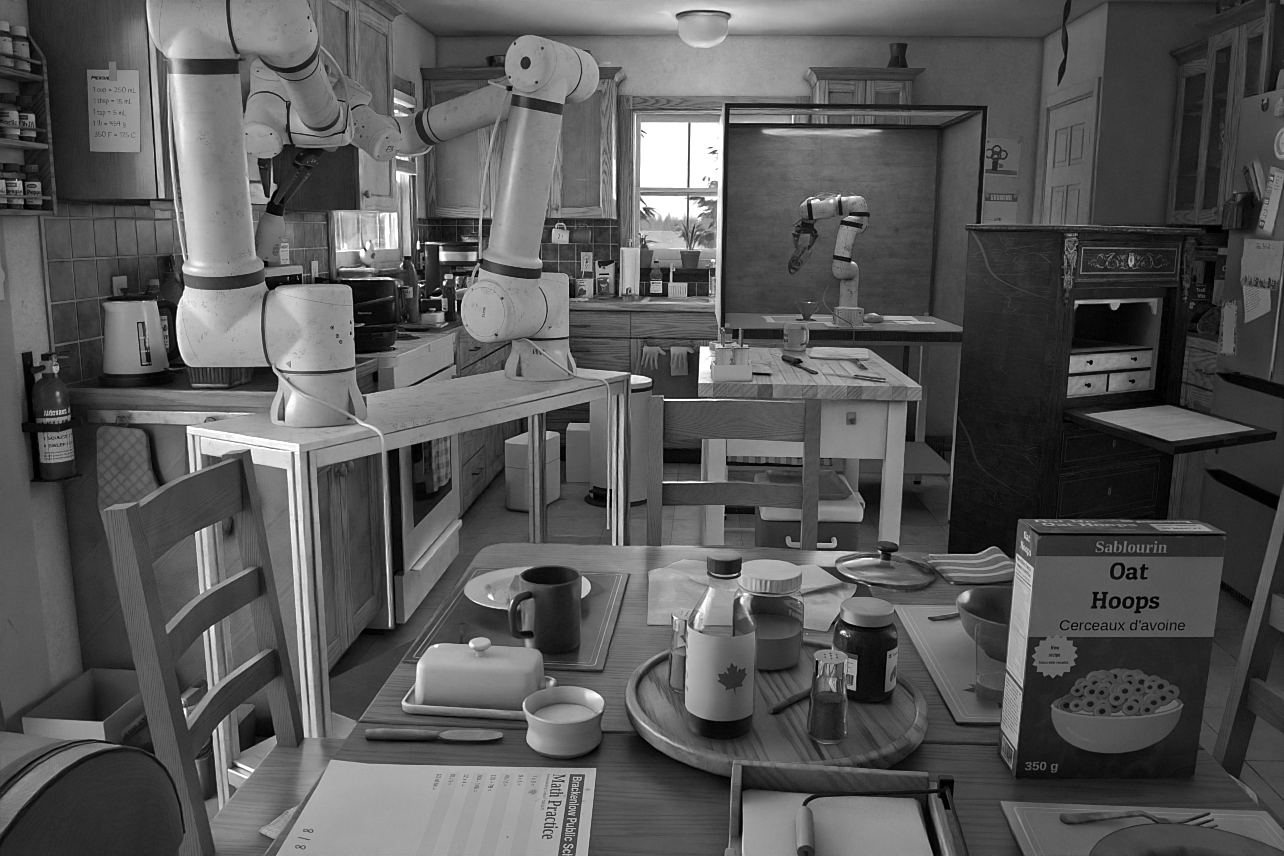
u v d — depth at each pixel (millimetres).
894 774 938
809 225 4660
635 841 936
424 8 5236
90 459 2536
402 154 2889
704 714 1048
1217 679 3031
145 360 2533
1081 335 3748
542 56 2407
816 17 5385
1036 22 5385
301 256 4066
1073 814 965
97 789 836
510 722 1164
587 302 5666
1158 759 1040
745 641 1035
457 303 4696
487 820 966
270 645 1664
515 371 2775
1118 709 1029
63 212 2518
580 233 5907
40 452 2406
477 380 2770
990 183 5977
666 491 2220
